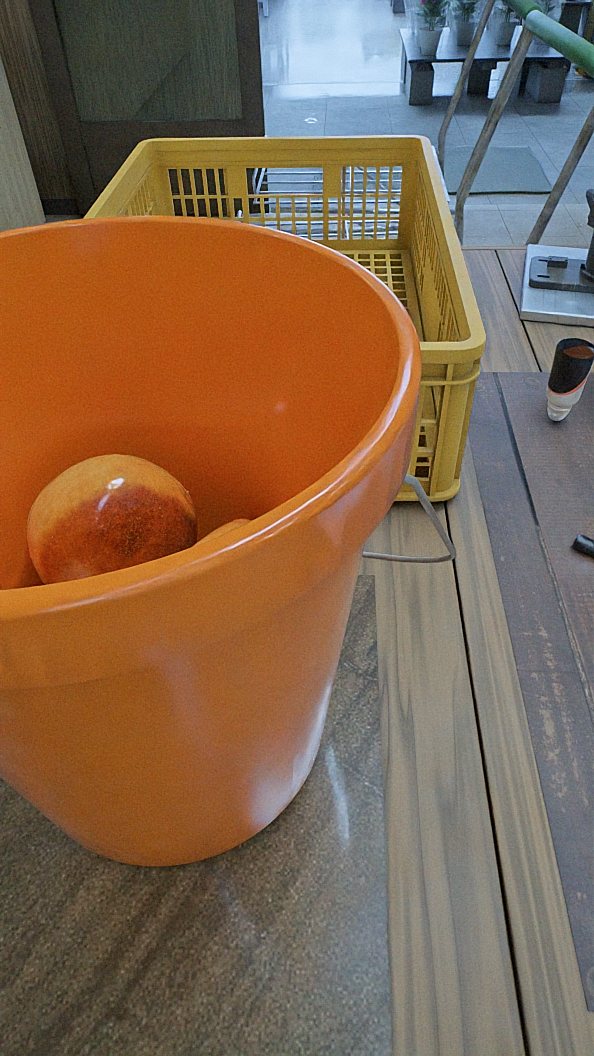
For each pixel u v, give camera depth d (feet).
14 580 1.372
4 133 8.825
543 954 1.152
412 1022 1.090
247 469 1.398
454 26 15.982
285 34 21.021
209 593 0.602
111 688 0.708
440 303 2.206
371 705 1.495
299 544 0.637
